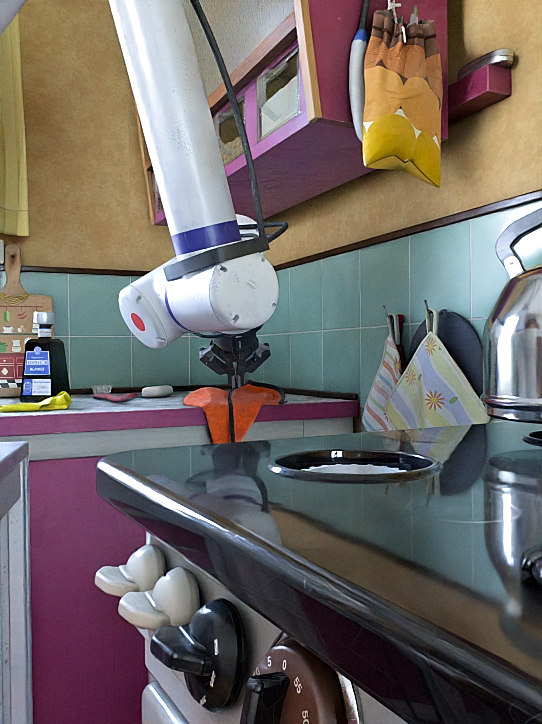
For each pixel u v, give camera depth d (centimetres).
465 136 104.8
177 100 79.4
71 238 165.2
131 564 43.1
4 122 150.9
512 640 18.4
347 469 51.5
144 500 41.1
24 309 157.2
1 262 155.6
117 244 169.9
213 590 36.8
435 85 93.4
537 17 91.7
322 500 36.3
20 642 70.0
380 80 88.3
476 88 96.2
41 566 107.2
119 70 169.8
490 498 36.4
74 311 164.9
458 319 104.6
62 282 163.6
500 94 95.5
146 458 52.0
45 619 107.5
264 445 58.9
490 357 59.6
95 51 167.2
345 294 135.7
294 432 128.1
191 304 84.4
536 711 15.5
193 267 82.9
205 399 120.3
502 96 96.2
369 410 120.7
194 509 35.0
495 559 25.6
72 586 109.3
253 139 111.3
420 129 92.0
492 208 98.0
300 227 154.2
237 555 29.3
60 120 163.8
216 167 82.5
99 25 167.6
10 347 155.1
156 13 77.7
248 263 82.1
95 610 110.9
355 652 21.5
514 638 18.5
